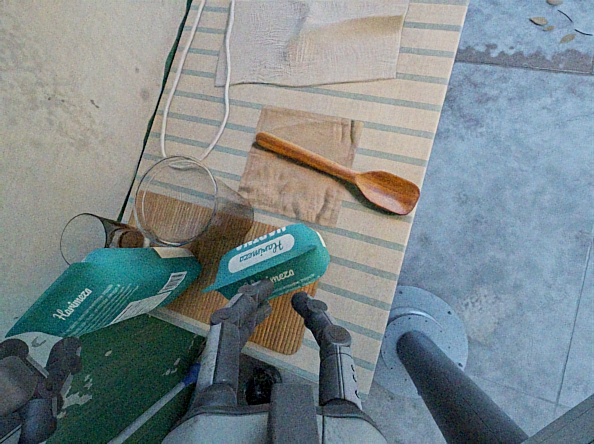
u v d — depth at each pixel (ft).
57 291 0.732
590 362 3.195
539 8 3.782
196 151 1.409
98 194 1.371
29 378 0.287
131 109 1.427
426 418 3.476
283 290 0.699
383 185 1.168
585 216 3.378
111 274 0.798
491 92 3.782
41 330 0.793
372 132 1.227
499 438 1.423
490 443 1.419
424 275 3.682
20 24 0.921
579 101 3.543
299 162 1.272
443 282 3.623
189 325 1.301
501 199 3.597
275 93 1.353
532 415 3.250
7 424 0.411
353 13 1.310
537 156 3.569
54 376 0.493
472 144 3.753
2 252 1.042
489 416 1.592
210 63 1.456
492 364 3.397
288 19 1.382
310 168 1.262
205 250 1.317
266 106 1.349
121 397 1.982
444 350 3.119
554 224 3.437
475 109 3.800
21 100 0.977
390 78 1.233
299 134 1.293
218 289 0.674
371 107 1.241
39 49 0.988
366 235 1.178
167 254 1.119
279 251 0.666
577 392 3.187
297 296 0.621
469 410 1.686
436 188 3.783
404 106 1.210
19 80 0.957
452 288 3.592
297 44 1.293
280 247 0.675
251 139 1.350
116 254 0.869
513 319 3.407
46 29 0.993
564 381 3.225
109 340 1.714
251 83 1.388
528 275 3.430
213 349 0.359
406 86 1.219
